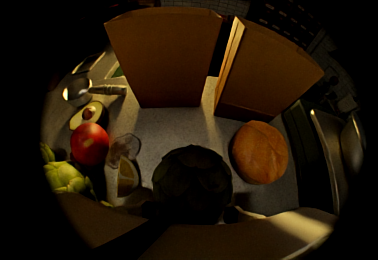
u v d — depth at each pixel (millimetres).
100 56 322
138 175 147
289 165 200
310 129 165
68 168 76
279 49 83
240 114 205
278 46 80
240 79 133
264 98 156
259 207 158
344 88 689
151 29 81
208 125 212
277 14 605
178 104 211
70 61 279
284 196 169
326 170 125
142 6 543
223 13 851
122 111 198
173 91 177
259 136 159
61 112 166
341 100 682
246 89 147
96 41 409
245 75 126
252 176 144
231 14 854
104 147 132
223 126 216
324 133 135
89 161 110
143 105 198
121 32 73
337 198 85
